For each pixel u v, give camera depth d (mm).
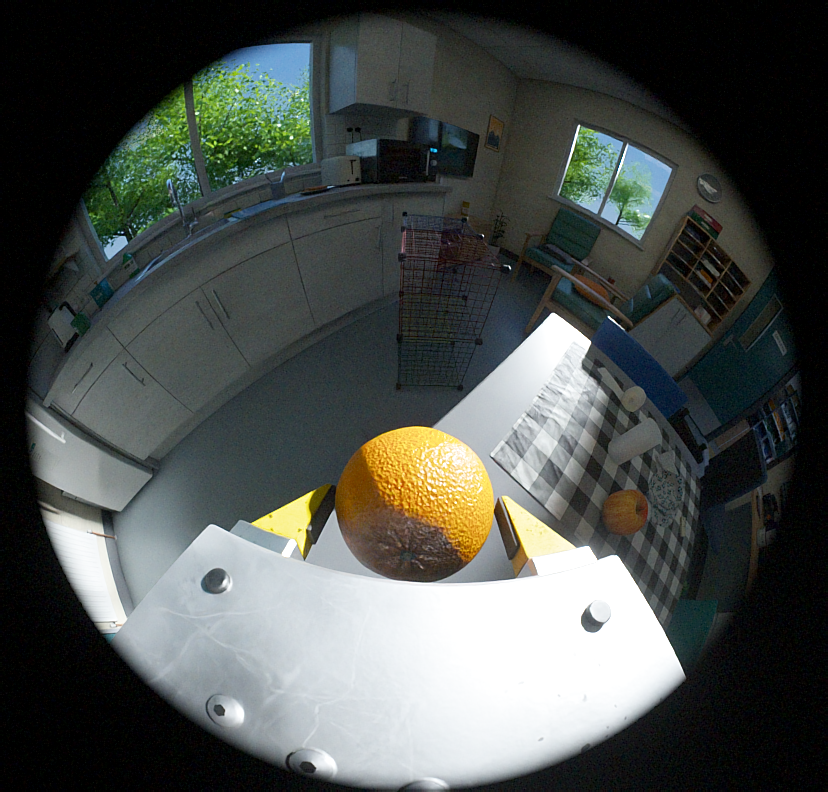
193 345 700
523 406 351
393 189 851
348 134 759
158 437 718
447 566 66
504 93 741
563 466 294
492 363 1393
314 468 961
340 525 77
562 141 973
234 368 969
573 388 382
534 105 778
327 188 716
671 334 1189
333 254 979
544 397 364
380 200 896
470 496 73
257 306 868
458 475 75
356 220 910
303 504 78
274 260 776
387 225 1055
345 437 1060
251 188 687
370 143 694
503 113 992
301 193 691
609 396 382
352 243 1005
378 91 433
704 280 648
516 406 350
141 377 520
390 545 66
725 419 844
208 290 621
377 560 67
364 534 67
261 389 1169
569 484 278
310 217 742
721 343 726
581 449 311
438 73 482
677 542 189
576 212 1503
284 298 956
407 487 69
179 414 796
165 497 710
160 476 763
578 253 1689
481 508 73
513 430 325
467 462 83
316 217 762
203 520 717
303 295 1030
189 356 709
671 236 809
